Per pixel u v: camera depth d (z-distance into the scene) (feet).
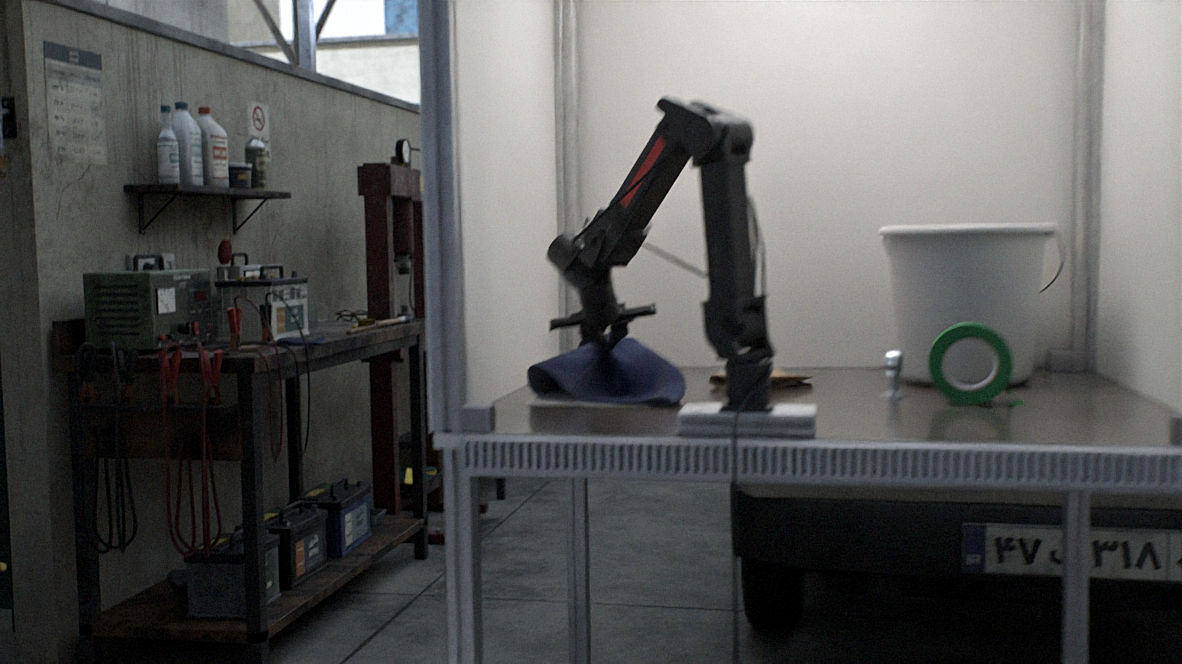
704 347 7.849
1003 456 4.757
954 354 6.557
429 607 11.851
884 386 6.702
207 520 9.503
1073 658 7.396
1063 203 7.337
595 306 5.898
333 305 15.433
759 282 7.742
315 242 14.894
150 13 25.193
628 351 6.356
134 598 10.704
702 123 5.124
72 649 10.155
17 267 9.734
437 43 5.209
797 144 7.622
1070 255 7.354
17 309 9.766
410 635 11.020
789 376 6.706
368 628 11.242
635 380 6.241
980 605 11.662
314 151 14.868
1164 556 8.135
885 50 7.468
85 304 9.858
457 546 5.419
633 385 6.235
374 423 14.330
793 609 10.491
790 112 7.614
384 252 14.124
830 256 7.639
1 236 9.739
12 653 10.762
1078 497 7.336
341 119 15.691
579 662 8.062
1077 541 7.359
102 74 10.551
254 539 9.633
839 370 7.531
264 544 9.744
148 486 11.261
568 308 7.906
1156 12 5.990
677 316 7.867
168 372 9.467
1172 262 5.697
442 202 5.264
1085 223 7.226
